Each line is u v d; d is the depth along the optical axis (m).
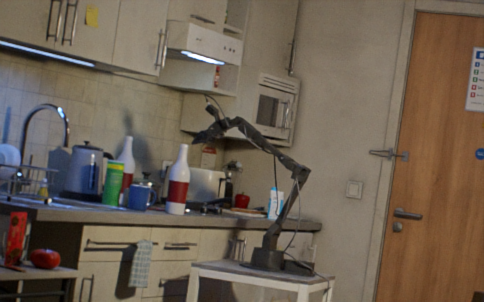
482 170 5.932
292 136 6.282
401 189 6.076
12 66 4.731
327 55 6.251
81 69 5.150
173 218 4.818
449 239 5.975
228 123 5.007
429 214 6.018
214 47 5.330
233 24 5.868
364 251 6.129
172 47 5.134
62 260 4.334
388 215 6.094
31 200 4.449
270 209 5.790
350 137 6.185
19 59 4.764
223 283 5.220
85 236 4.328
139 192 4.806
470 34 5.986
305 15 6.305
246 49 5.860
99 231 4.406
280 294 5.865
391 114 6.097
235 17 5.866
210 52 5.303
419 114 6.060
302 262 4.902
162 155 5.850
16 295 3.650
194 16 5.308
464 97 5.982
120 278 4.579
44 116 4.959
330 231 6.200
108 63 4.792
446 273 5.973
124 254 4.582
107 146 5.407
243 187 6.386
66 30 4.513
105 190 4.840
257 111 5.900
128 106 5.520
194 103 5.946
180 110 5.950
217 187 5.599
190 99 5.955
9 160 4.356
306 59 6.292
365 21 6.185
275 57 6.148
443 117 6.015
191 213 5.183
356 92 6.185
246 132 4.967
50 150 5.026
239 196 6.117
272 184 6.328
